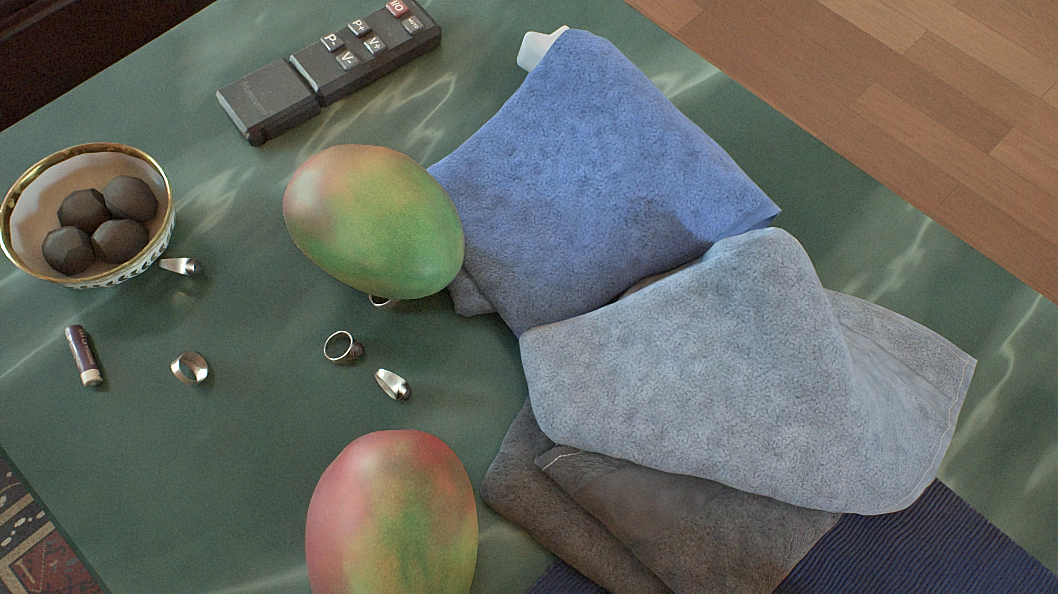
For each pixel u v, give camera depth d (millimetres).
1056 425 511
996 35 1239
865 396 448
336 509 401
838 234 569
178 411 508
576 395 463
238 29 644
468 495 416
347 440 501
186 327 533
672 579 434
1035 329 539
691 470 445
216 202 575
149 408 509
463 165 556
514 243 527
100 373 518
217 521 479
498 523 480
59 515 480
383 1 659
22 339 528
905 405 486
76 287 511
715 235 521
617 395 456
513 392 516
